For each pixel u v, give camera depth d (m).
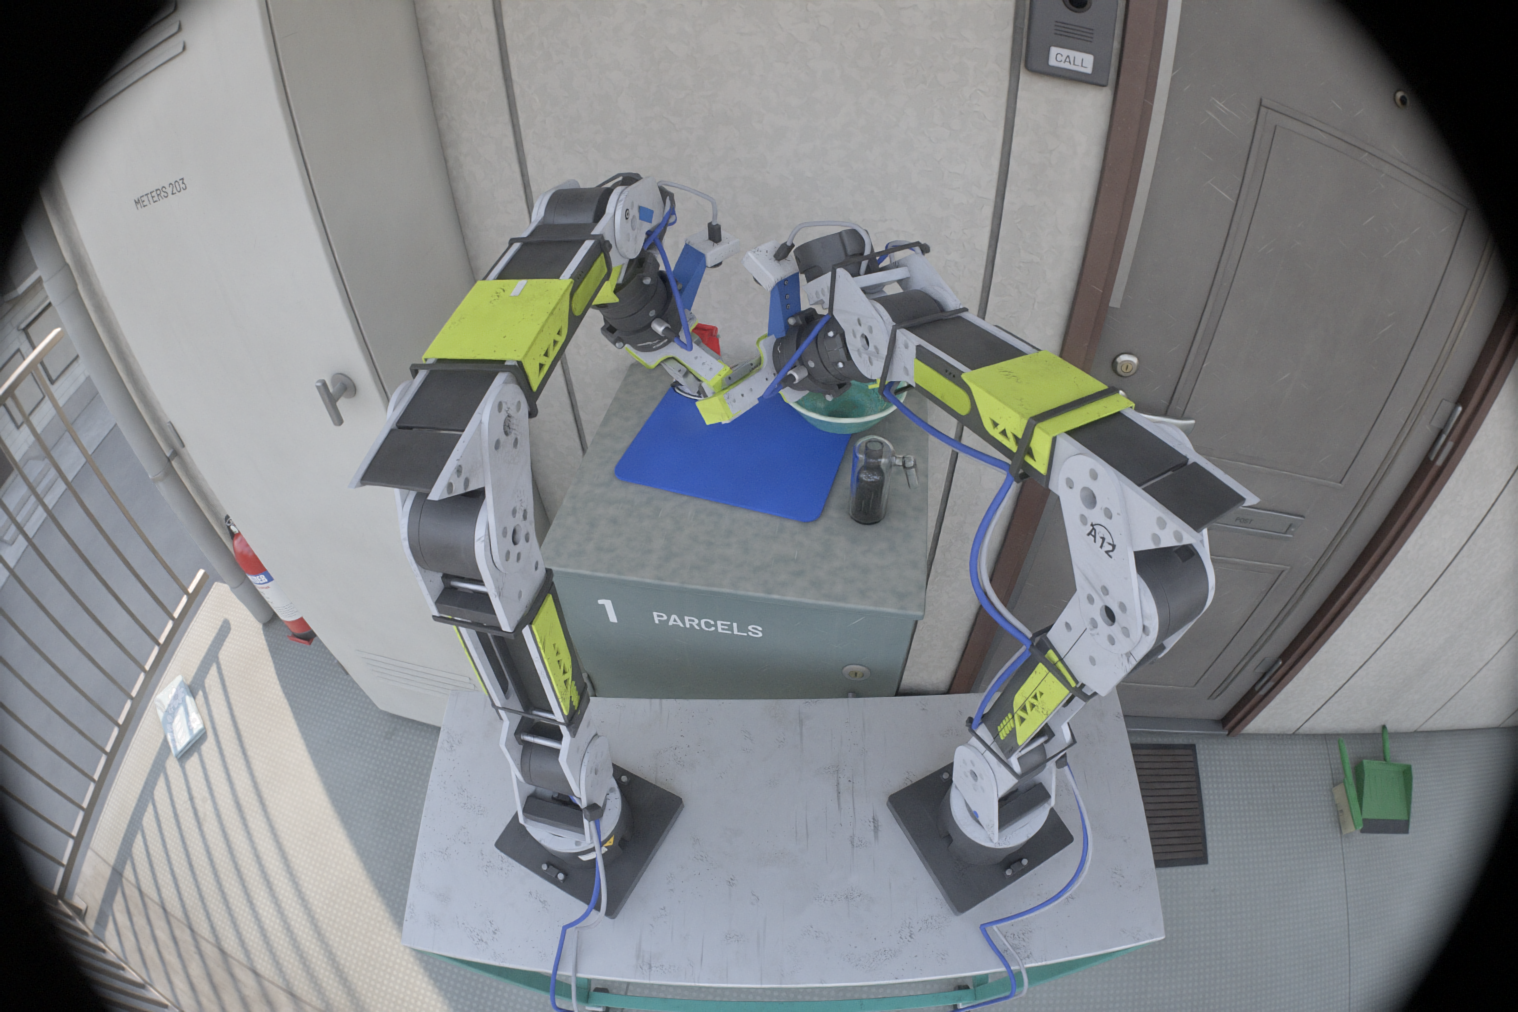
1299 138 0.568
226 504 1.059
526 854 0.625
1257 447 0.941
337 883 1.380
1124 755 0.682
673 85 0.706
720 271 0.901
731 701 0.754
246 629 1.882
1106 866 0.603
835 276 0.475
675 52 0.672
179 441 0.932
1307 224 0.650
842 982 0.553
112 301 0.704
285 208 0.585
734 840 0.651
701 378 0.603
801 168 0.770
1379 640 1.181
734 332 0.973
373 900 1.362
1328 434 0.878
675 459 0.882
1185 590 0.319
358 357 0.743
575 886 0.605
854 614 0.755
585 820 0.554
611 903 0.595
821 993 1.256
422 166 0.761
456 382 0.359
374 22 0.568
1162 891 1.319
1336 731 1.500
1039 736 0.523
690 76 0.695
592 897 0.541
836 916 0.597
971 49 0.612
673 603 0.799
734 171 0.786
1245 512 1.040
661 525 0.817
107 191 0.550
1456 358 0.679
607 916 0.587
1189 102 0.596
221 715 1.671
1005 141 0.695
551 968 0.562
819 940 0.582
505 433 0.364
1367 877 1.204
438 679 1.388
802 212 0.816
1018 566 1.226
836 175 0.769
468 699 0.757
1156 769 1.521
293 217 0.594
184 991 1.094
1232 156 0.627
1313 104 0.526
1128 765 0.673
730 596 0.759
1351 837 1.294
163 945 1.167
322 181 0.590
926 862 0.614
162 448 1.446
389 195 0.713
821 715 0.739
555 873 0.607
